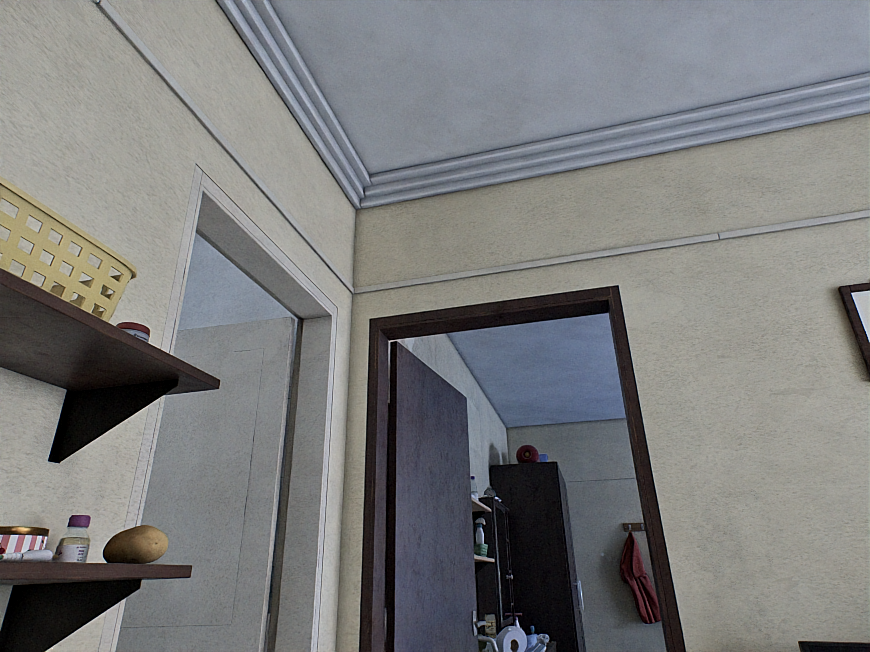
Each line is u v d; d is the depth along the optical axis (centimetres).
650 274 204.3
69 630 82.2
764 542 163.7
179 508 193.0
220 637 173.3
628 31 184.7
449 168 238.3
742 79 203.8
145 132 126.4
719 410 180.4
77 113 109.0
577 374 490.0
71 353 83.8
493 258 223.9
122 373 92.0
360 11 176.2
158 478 199.4
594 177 226.6
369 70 196.0
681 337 192.5
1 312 71.2
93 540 100.4
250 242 166.3
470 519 284.2
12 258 68.9
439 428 266.1
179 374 93.0
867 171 198.9
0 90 94.6
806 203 199.9
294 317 237.6
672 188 215.6
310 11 175.9
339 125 217.3
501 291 217.2
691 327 193.0
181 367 91.6
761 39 189.2
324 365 204.7
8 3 98.5
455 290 222.6
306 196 203.6
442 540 246.0
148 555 82.9
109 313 82.3
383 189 245.2
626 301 202.6
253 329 215.9
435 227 237.2
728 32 186.3
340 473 201.8
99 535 101.7
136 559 82.8
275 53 182.0
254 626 172.2
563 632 441.3
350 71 196.2
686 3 176.6
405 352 244.0
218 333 218.8
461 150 232.7
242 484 191.3
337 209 231.1
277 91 191.3
